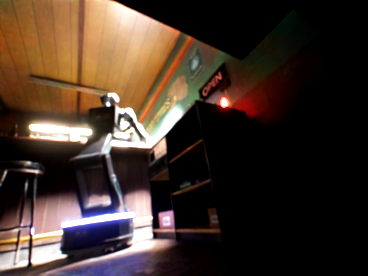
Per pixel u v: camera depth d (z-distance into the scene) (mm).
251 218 1045
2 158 1733
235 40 339
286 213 1131
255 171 1239
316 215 989
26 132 3728
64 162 1993
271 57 1316
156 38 2724
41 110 3898
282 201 1159
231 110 1385
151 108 3607
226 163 1125
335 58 972
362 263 447
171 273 601
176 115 2599
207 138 1129
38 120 3948
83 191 1456
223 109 1342
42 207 1737
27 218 1652
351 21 547
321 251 583
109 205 1436
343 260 484
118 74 3274
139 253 1047
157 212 1811
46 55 2717
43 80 3065
